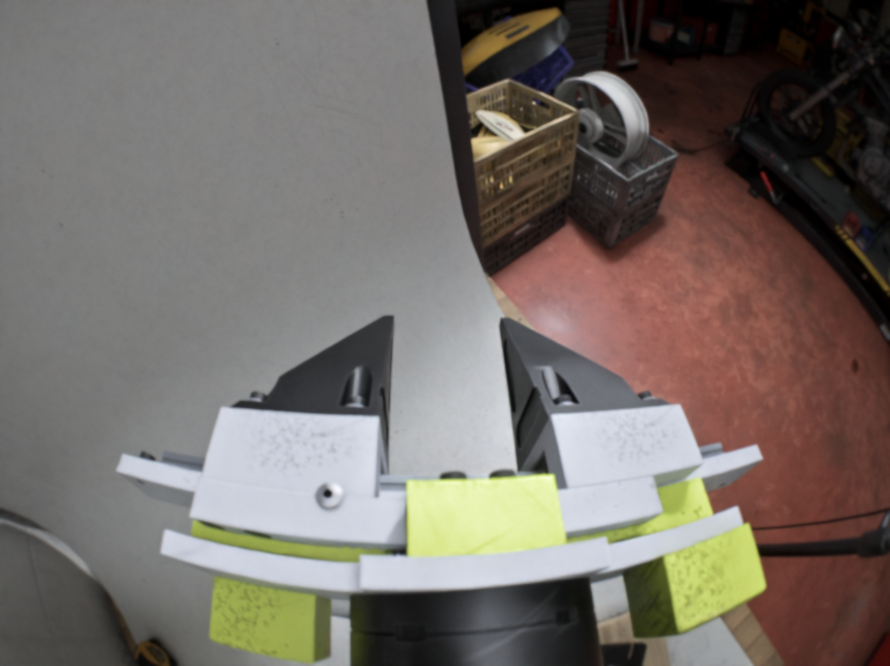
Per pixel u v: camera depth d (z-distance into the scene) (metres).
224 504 0.064
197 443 0.442
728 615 0.333
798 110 1.218
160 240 0.262
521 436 0.118
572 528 0.068
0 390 0.185
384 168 0.360
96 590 0.385
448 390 0.542
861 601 0.547
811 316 1.318
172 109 0.191
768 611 0.756
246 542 0.066
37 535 0.311
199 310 0.344
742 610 0.329
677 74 2.594
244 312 0.387
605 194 1.434
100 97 0.141
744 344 1.326
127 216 0.223
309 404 0.090
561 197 1.533
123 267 0.250
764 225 1.624
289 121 0.264
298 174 0.309
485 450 0.524
